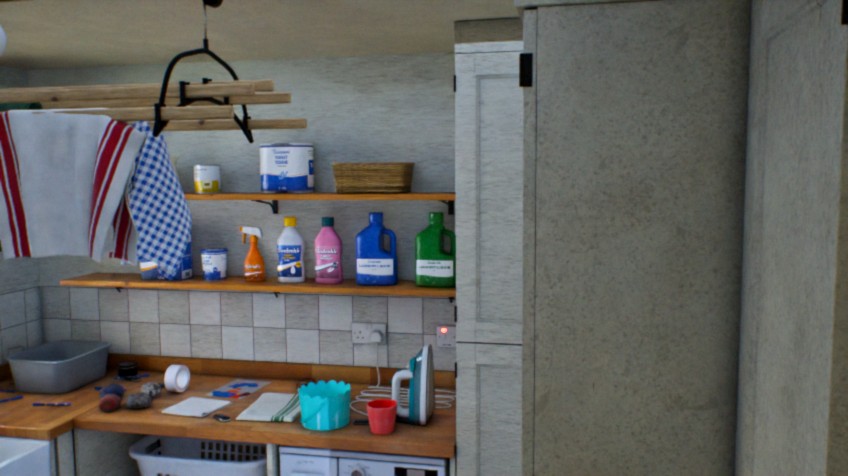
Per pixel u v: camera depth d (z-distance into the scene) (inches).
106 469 114.91
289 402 112.97
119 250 67.87
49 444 102.46
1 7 81.29
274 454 102.86
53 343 130.54
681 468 45.15
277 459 103.89
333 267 116.56
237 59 121.60
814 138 30.59
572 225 45.11
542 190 45.29
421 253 112.79
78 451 108.64
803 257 31.90
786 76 35.06
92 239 63.97
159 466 111.22
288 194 113.51
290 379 126.04
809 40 31.48
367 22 91.40
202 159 126.18
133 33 97.53
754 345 40.27
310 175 117.20
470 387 94.82
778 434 35.57
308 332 124.83
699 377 44.39
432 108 116.81
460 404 95.34
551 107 44.68
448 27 95.12
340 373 123.92
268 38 102.12
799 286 32.43
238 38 101.93
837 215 26.58
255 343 127.15
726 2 42.02
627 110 43.76
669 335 44.52
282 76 121.63
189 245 124.01
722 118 42.68
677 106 43.14
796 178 33.14
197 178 120.13
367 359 123.04
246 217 125.50
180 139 126.69
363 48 111.39
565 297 45.63
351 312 122.82
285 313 125.50
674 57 42.91
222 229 126.68
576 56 44.08
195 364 129.62
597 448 46.14
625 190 44.24
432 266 112.46
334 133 120.69
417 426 102.72
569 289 45.53
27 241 67.29
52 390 118.55
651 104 43.44
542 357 46.31
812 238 30.66
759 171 39.51
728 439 44.39
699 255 43.70
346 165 111.84
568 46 44.12
